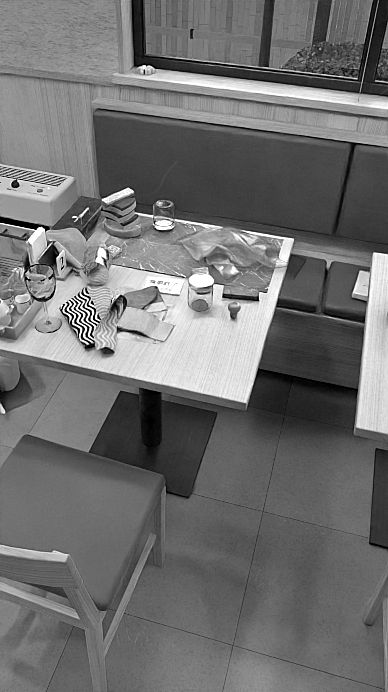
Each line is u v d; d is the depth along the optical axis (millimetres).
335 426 2284
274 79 2207
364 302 2138
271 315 1633
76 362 1475
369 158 2114
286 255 1854
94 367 1463
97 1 2102
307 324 2214
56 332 1556
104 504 1498
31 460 1593
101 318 1576
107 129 2316
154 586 1796
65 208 2443
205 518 1973
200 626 1710
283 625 1718
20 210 2398
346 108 2079
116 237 1900
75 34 2198
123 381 1457
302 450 2194
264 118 2209
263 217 2379
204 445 2183
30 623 1704
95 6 2115
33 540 1419
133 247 1859
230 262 1811
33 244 1660
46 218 2384
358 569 1852
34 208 2370
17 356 1505
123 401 2334
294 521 1973
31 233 2458
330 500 2037
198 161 2299
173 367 1470
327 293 2176
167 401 2340
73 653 1646
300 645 1678
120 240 1888
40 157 2579
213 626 1711
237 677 1611
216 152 2256
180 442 2190
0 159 2641
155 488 1539
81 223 1844
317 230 2351
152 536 1711
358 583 1818
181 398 2373
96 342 1493
